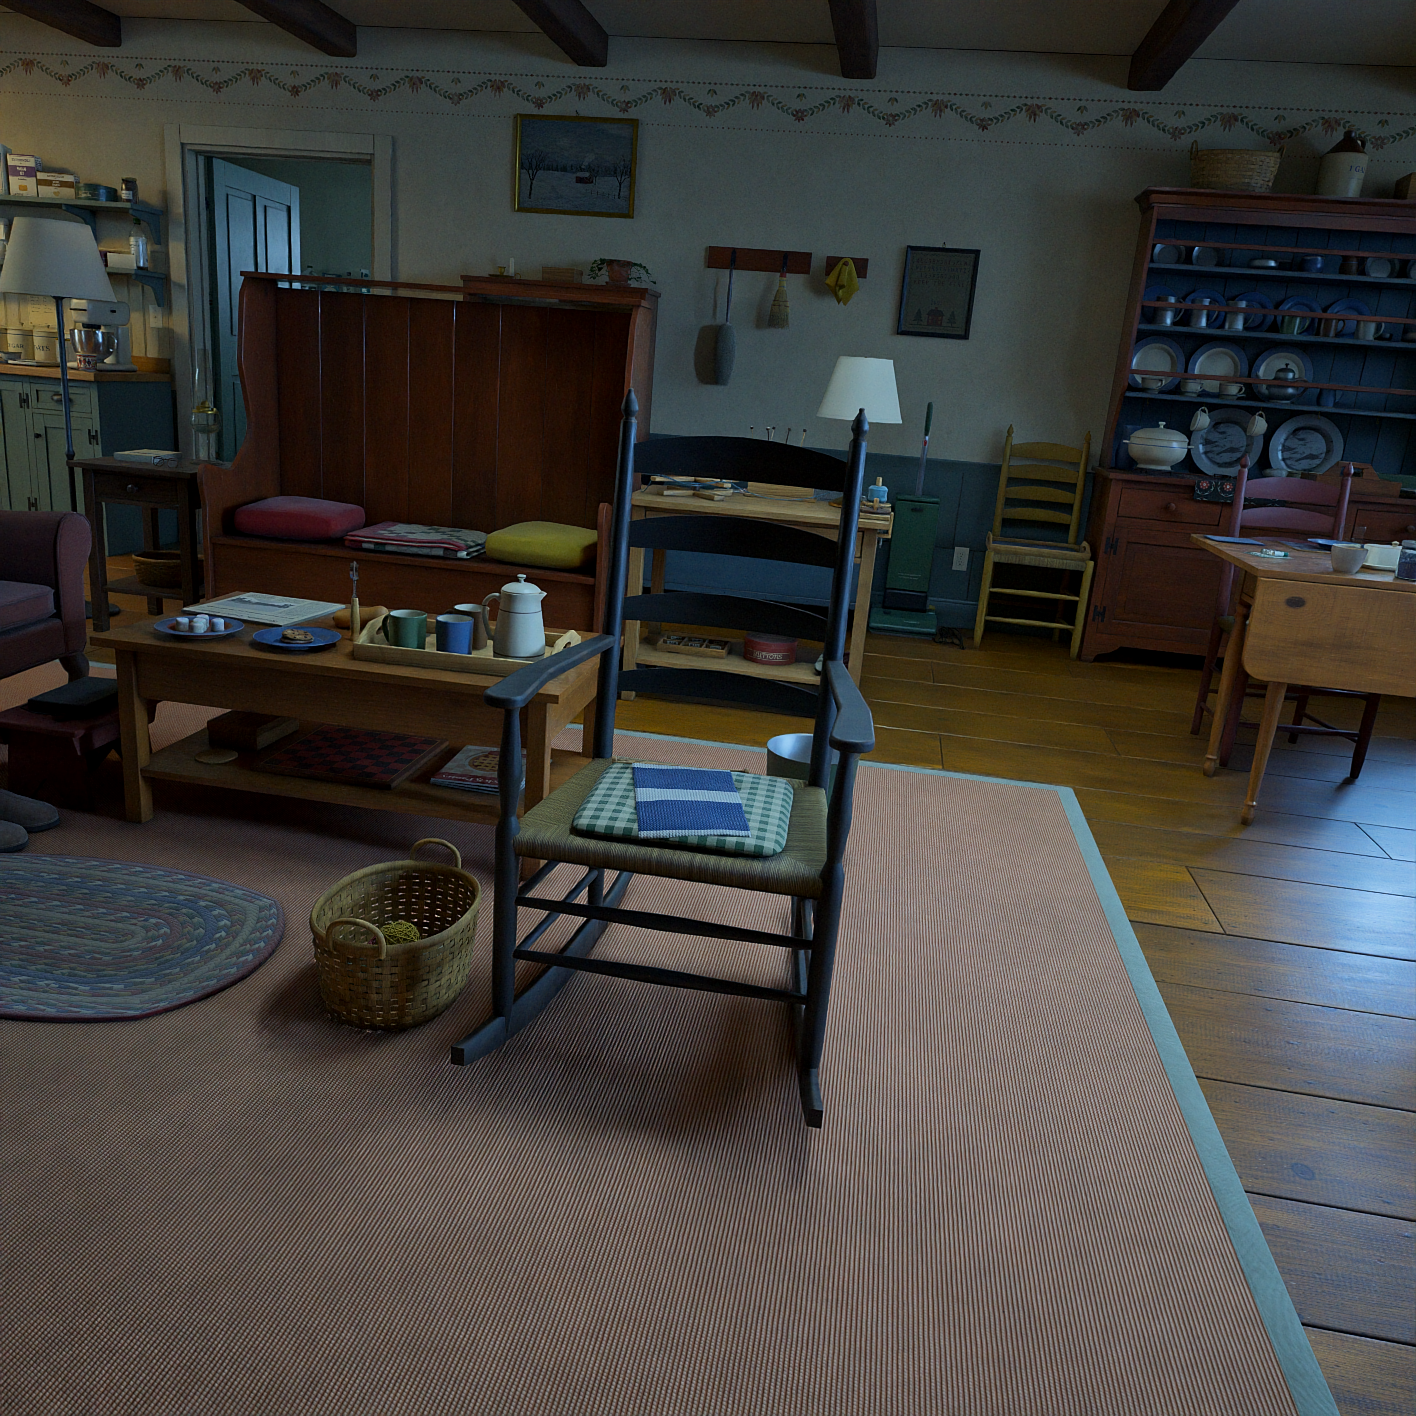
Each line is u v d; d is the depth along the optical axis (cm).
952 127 519.2
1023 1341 143.4
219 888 241.3
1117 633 519.1
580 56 521.9
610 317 418.6
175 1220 151.8
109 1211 152.5
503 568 399.1
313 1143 168.5
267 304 433.2
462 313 427.4
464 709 250.8
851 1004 218.1
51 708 275.7
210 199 602.5
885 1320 144.9
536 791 251.7
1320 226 481.0
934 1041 208.0
